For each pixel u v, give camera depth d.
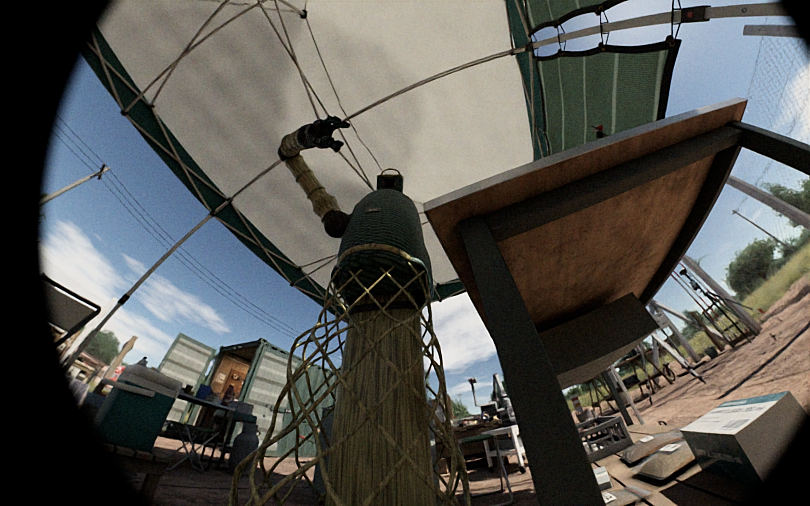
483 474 1.529
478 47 1.258
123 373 0.399
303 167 0.897
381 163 2.094
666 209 0.370
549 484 0.079
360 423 0.276
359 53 1.408
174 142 1.087
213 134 1.272
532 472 0.088
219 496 0.590
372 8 1.170
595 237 0.386
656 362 3.137
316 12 1.232
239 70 1.186
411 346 0.625
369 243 0.662
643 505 0.214
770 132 0.169
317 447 0.223
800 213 0.921
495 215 0.296
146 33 0.622
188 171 1.200
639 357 2.987
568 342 0.511
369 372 0.544
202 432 1.126
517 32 1.082
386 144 1.936
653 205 0.353
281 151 0.832
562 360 0.483
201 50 0.940
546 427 0.105
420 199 2.590
